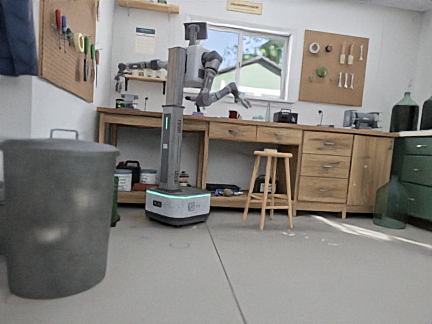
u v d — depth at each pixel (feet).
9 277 3.762
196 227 7.388
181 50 7.069
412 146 9.255
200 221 7.850
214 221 8.115
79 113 7.055
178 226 7.189
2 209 4.796
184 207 7.056
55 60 5.322
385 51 11.483
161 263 5.016
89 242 3.866
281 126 8.965
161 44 10.267
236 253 5.758
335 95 11.277
